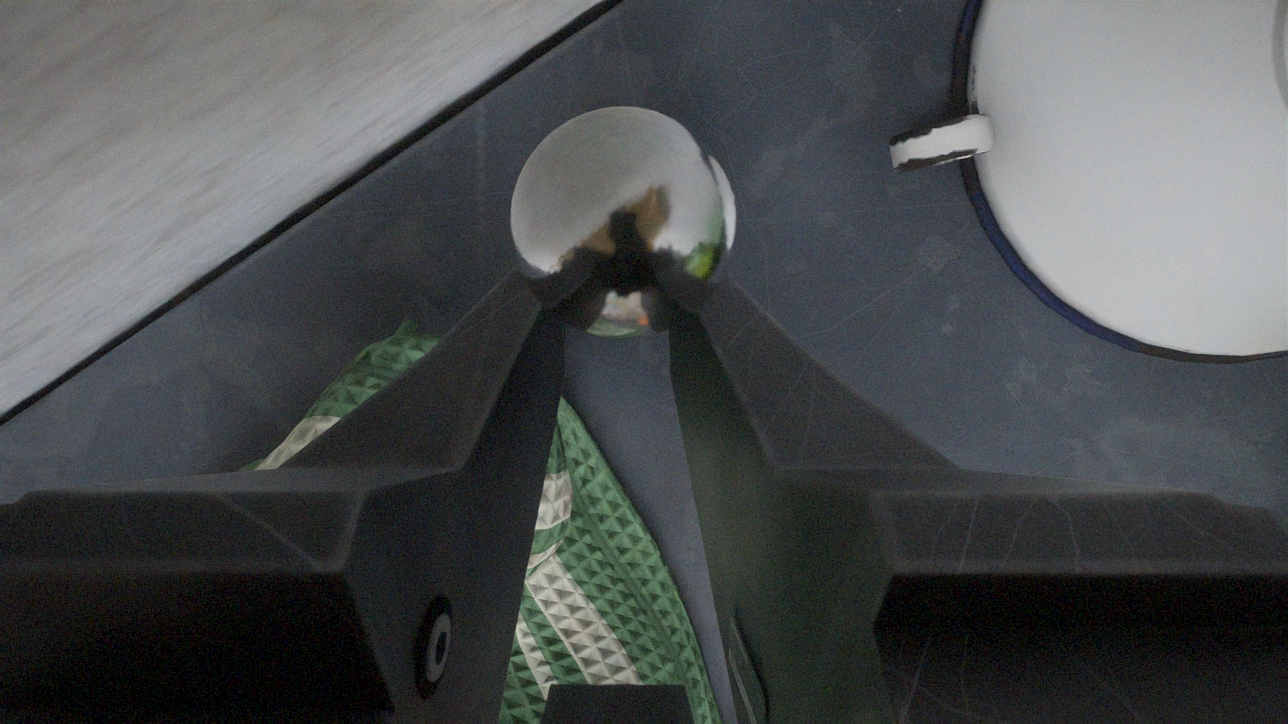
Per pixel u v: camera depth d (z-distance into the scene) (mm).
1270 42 156
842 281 212
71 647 56
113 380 223
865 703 55
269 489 55
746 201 210
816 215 210
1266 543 51
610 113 87
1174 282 189
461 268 215
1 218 131
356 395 173
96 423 225
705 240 85
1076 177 186
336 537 51
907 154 186
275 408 223
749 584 88
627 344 217
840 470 73
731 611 97
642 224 82
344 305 218
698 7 204
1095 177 184
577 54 207
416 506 64
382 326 218
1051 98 185
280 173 187
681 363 112
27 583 51
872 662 54
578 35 206
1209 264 183
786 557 74
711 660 229
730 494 92
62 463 227
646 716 57
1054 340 213
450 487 72
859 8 203
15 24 92
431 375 88
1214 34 162
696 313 100
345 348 219
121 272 185
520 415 96
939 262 211
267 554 51
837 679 62
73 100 112
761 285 213
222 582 50
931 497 54
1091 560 50
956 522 52
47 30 96
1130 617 53
